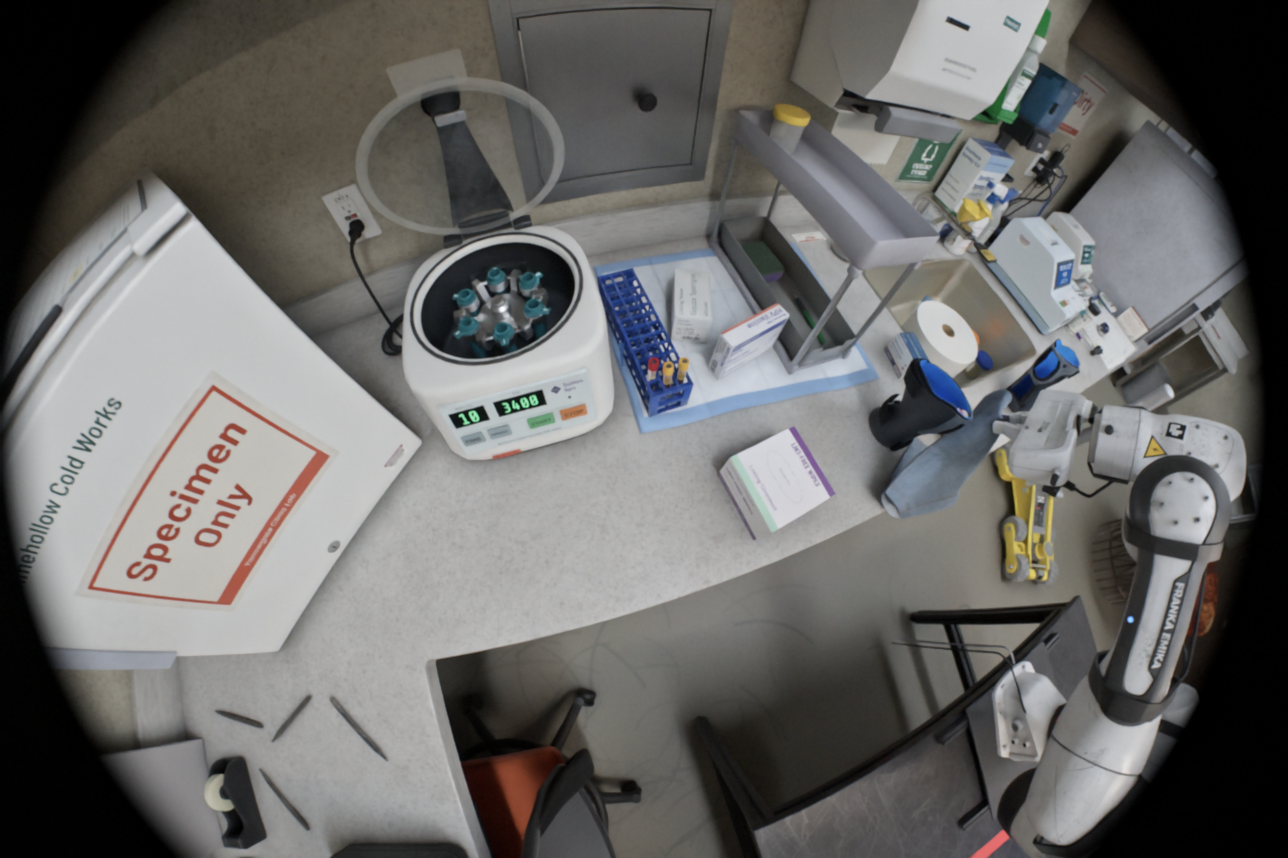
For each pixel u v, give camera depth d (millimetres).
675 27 437
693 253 821
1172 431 197
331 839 312
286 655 439
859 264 436
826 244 865
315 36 291
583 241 771
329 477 434
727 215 810
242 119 326
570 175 640
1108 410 271
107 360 149
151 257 161
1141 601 163
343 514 484
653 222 777
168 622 242
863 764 525
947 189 818
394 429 519
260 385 297
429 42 366
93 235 175
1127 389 1725
